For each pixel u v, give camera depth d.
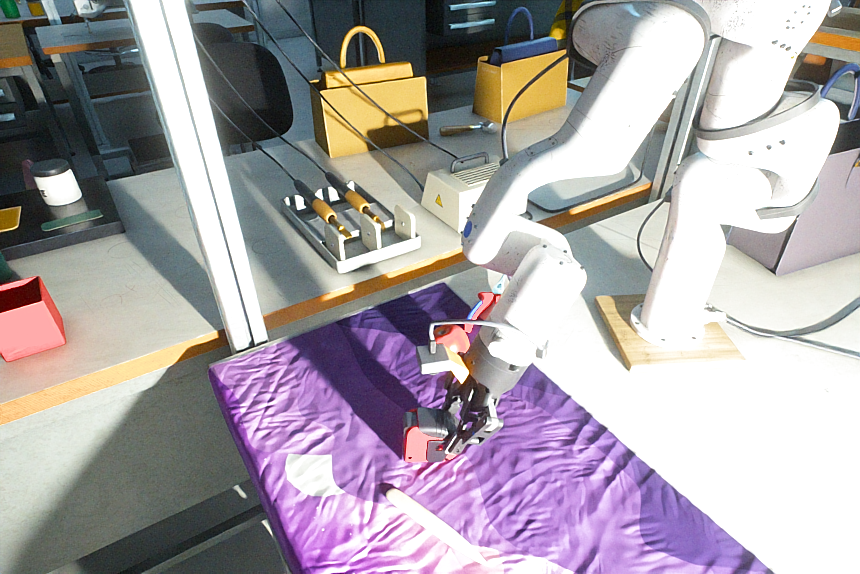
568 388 0.885
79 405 0.941
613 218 1.332
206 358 1.029
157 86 0.687
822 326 1.007
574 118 0.597
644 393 0.876
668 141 1.397
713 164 0.782
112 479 1.080
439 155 1.639
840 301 1.067
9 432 0.900
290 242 1.244
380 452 0.785
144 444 1.078
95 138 3.661
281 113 2.223
